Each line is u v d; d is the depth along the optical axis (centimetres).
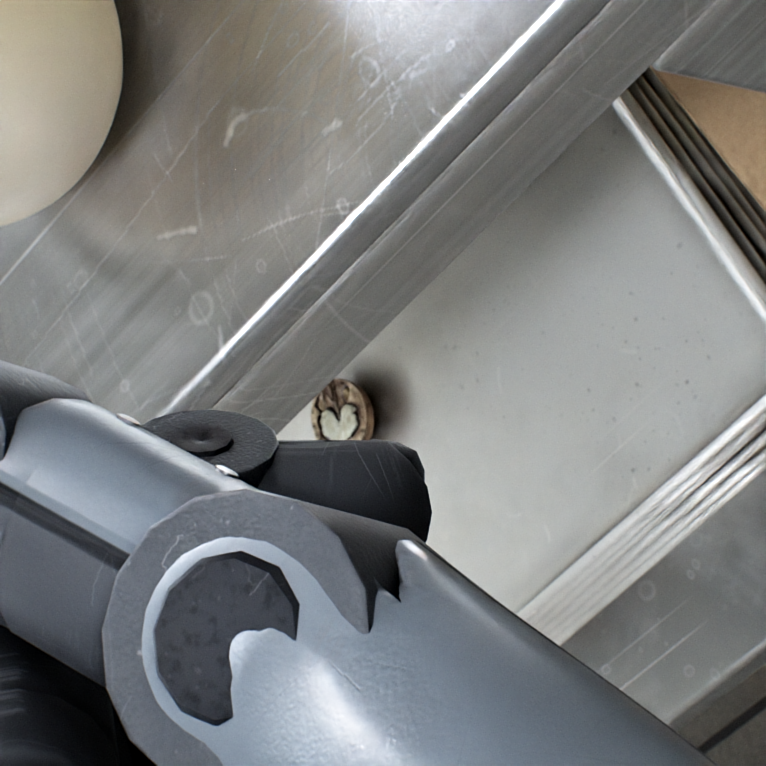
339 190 41.0
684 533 105.6
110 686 16.8
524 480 105.7
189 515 16.7
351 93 40.9
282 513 16.5
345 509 22.0
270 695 16.0
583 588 104.5
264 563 16.4
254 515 16.5
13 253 46.6
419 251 43.0
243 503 16.6
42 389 18.8
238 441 22.4
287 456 22.2
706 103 87.7
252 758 16.1
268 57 42.1
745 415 96.1
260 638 16.2
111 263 44.7
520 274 105.9
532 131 41.1
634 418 101.9
